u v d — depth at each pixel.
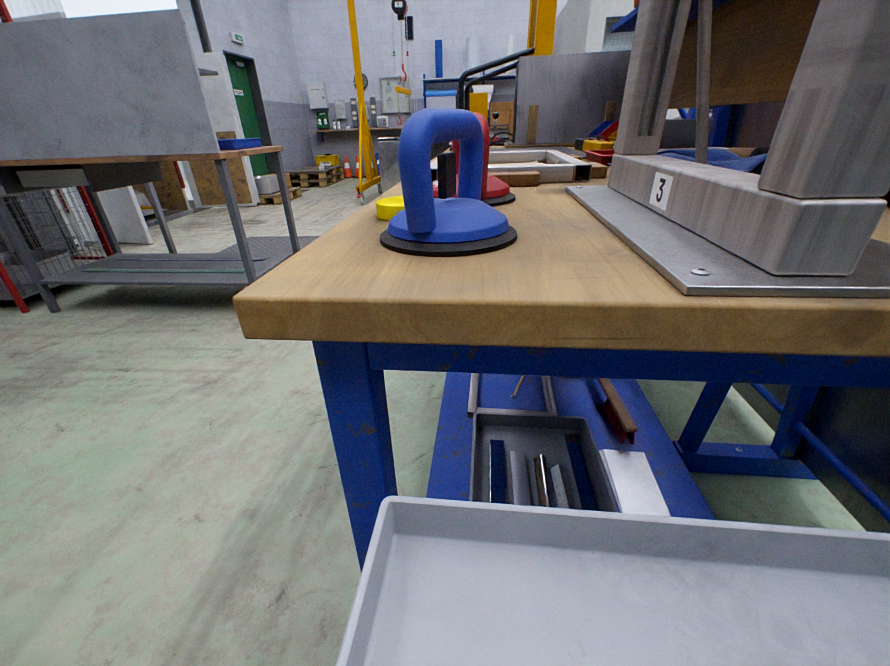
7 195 2.482
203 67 5.070
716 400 1.116
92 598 0.967
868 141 0.185
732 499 1.149
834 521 1.077
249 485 1.258
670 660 0.171
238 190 5.796
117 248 2.978
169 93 1.823
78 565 1.043
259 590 0.969
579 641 0.178
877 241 0.268
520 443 1.066
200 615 0.924
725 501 1.144
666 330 0.214
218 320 2.373
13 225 2.316
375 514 0.368
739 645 0.174
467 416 1.167
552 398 1.199
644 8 0.409
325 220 4.839
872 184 0.194
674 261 0.246
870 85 0.176
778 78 0.717
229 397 1.680
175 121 1.880
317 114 8.470
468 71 2.017
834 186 0.196
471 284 0.241
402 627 0.185
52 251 2.976
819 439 1.057
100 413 1.614
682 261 0.246
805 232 0.205
